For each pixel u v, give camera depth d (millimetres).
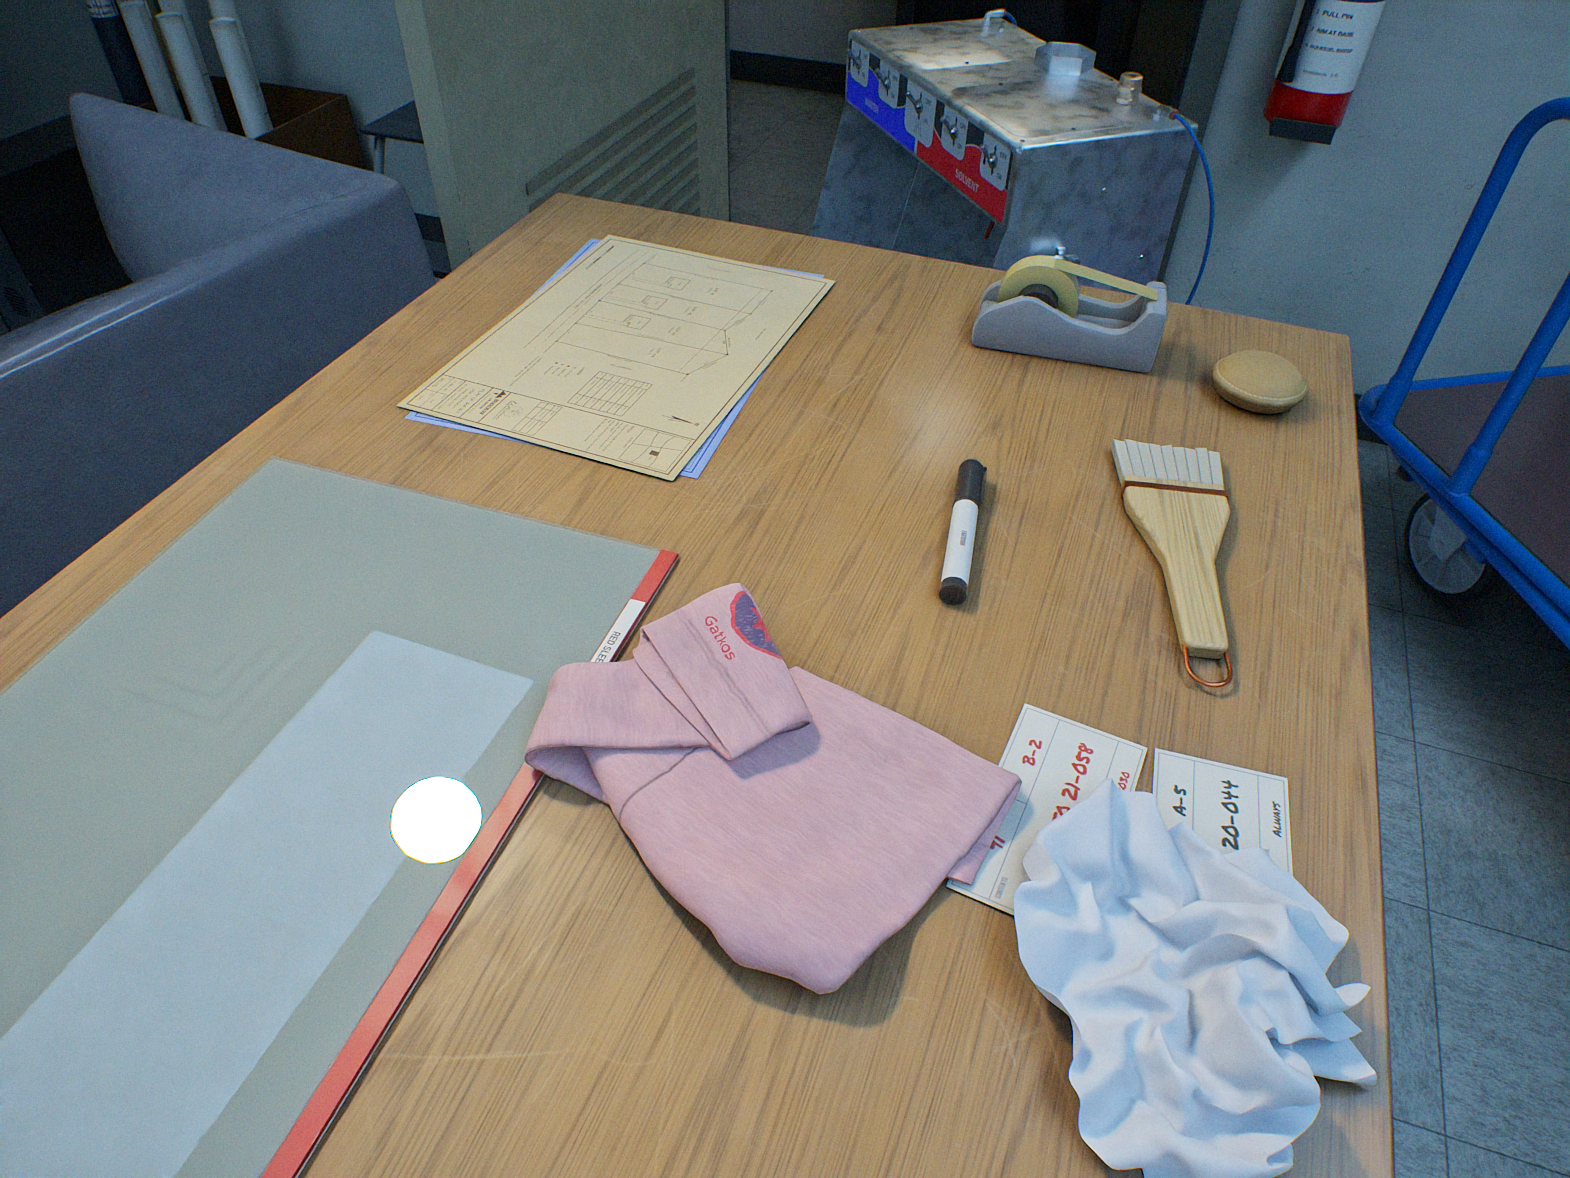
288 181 1272
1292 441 772
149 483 1082
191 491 709
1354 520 705
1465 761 1525
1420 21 1638
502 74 1415
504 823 513
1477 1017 1239
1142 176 1140
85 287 2174
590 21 1584
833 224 1546
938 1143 411
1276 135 1692
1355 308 1970
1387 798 1475
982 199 1150
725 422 776
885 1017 449
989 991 458
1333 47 1591
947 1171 404
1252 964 431
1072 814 491
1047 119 1120
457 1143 408
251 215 1275
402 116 2167
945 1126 416
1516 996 1258
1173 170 1150
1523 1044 1214
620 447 748
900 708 577
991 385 821
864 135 1468
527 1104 420
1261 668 603
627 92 1748
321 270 1180
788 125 3406
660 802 504
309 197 1256
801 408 793
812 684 569
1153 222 1190
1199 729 569
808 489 720
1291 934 430
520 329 870
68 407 984
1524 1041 1217
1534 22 1583
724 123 2159
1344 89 1637
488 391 800
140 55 2277
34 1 2613
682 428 767
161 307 1036
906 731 545
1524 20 1586
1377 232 1868
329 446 749
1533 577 1386
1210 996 443
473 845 503
